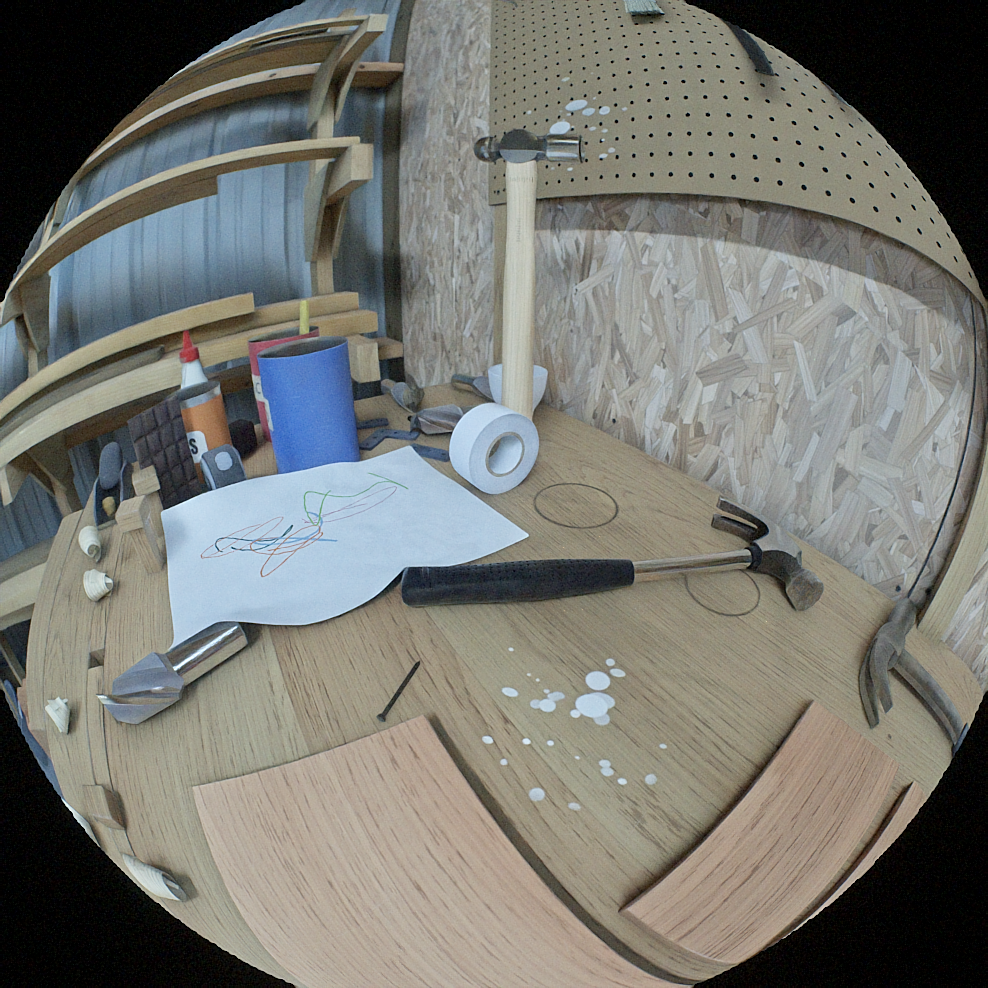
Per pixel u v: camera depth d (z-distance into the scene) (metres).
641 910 0.113
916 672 0.185
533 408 0.617
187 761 0.176
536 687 0.248
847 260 0.256
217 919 0.082
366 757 0.187
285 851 0.134
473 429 0.403
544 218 0.574
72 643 0.221
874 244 0.219
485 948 0.101
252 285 0.966
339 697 0.236
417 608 0.305
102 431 0.767
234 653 0.249
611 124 0.364
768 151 0.239
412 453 0.508
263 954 0.069
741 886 0.109
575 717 0.229
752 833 0.136
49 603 0.250
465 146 0.662
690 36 0.193
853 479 0.323
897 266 0.207
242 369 0.999
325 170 0.626
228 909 0.096
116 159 0.456
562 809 0.179
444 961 0.093
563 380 0.658
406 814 0.162
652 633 0.283
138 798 0.137
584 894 0.136
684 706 0.229
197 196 0.581
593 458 0.514
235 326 0.737
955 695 0.152
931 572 0.248
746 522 0.398
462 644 0.278
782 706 0.217
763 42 0.095
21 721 0.383
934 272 0.164
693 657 0.262
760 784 0.160
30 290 0.342
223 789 0.155
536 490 0.449
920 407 0.237
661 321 0.474
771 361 0.371
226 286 0.925
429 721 0.226
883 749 0.159
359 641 0.276
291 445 0.432
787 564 0.303
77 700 0.177
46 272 0.424
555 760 0.205
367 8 0.550
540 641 0.280
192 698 0.216
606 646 0.275
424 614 0.300
